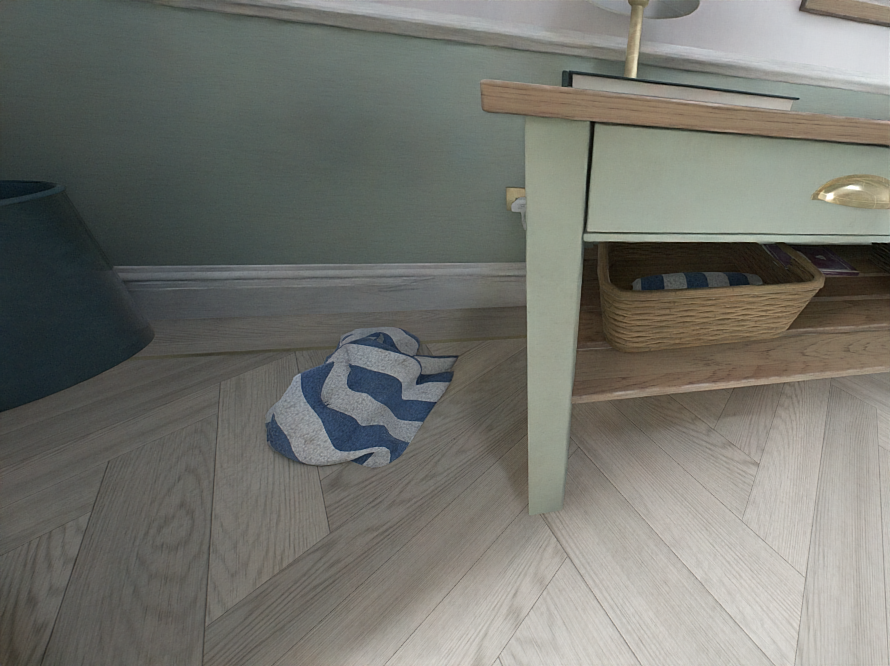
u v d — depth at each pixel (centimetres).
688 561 38.3
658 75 65.8
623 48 60.3
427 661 30.0
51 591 31.9
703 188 25.7
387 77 57.6
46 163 54.0
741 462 49.9
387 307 75.2
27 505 37.7
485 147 65.7
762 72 68.0
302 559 35.6
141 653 29.0
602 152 22.9
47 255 47.6
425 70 58.2
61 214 49.2
